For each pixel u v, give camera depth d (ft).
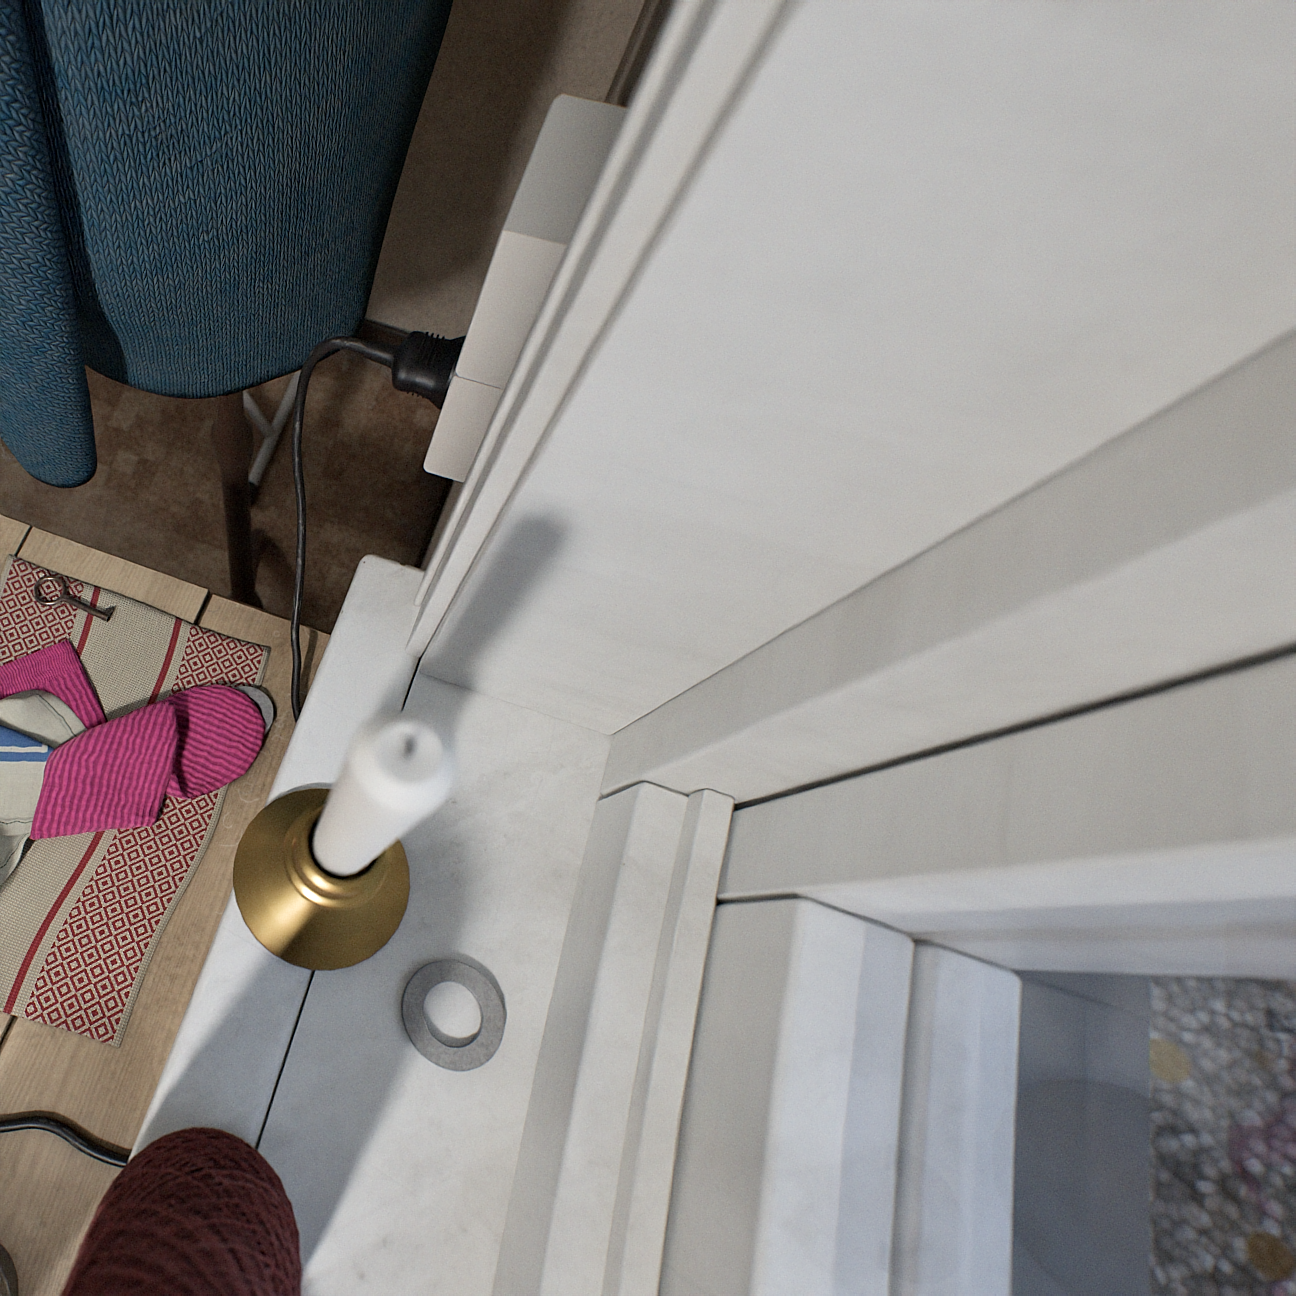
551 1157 0.929
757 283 0.518
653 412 0.629
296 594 1.677
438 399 1.320
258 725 1.733
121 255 1.407
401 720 0.439
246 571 3.531
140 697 1.790
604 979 0.960
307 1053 1.067
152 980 1.592
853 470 0.621
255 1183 0.872
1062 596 0.539
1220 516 0.460
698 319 0.551
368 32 1.326
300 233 1.531
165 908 1.633
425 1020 1.080
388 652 1.259
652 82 0.546
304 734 1.214
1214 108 0.391
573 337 0.623
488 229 4.169
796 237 0.489
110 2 1.067
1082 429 0.542
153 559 4.658
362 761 0.436
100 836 1.685
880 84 0.418
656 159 0.499
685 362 0.582
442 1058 1.053
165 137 1.243
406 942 1.113
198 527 4.728
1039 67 0.396
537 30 3.394
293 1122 1.042
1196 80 0.385
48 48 1.120
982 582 0.601
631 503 0.727
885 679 0.672
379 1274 0.992
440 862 1.149
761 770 0.901
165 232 1.381
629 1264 0.837
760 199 0.477
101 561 1.909
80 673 1.793
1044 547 0.562
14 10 1.029
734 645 0.877
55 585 1.882
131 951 1.606
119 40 1.107
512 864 1.148
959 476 0.599
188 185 1.321
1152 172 0.417
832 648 0.743
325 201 1.517
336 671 1.249
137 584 1.889
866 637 0.702
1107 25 0.378
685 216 0.497
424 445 4.906
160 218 1.355
